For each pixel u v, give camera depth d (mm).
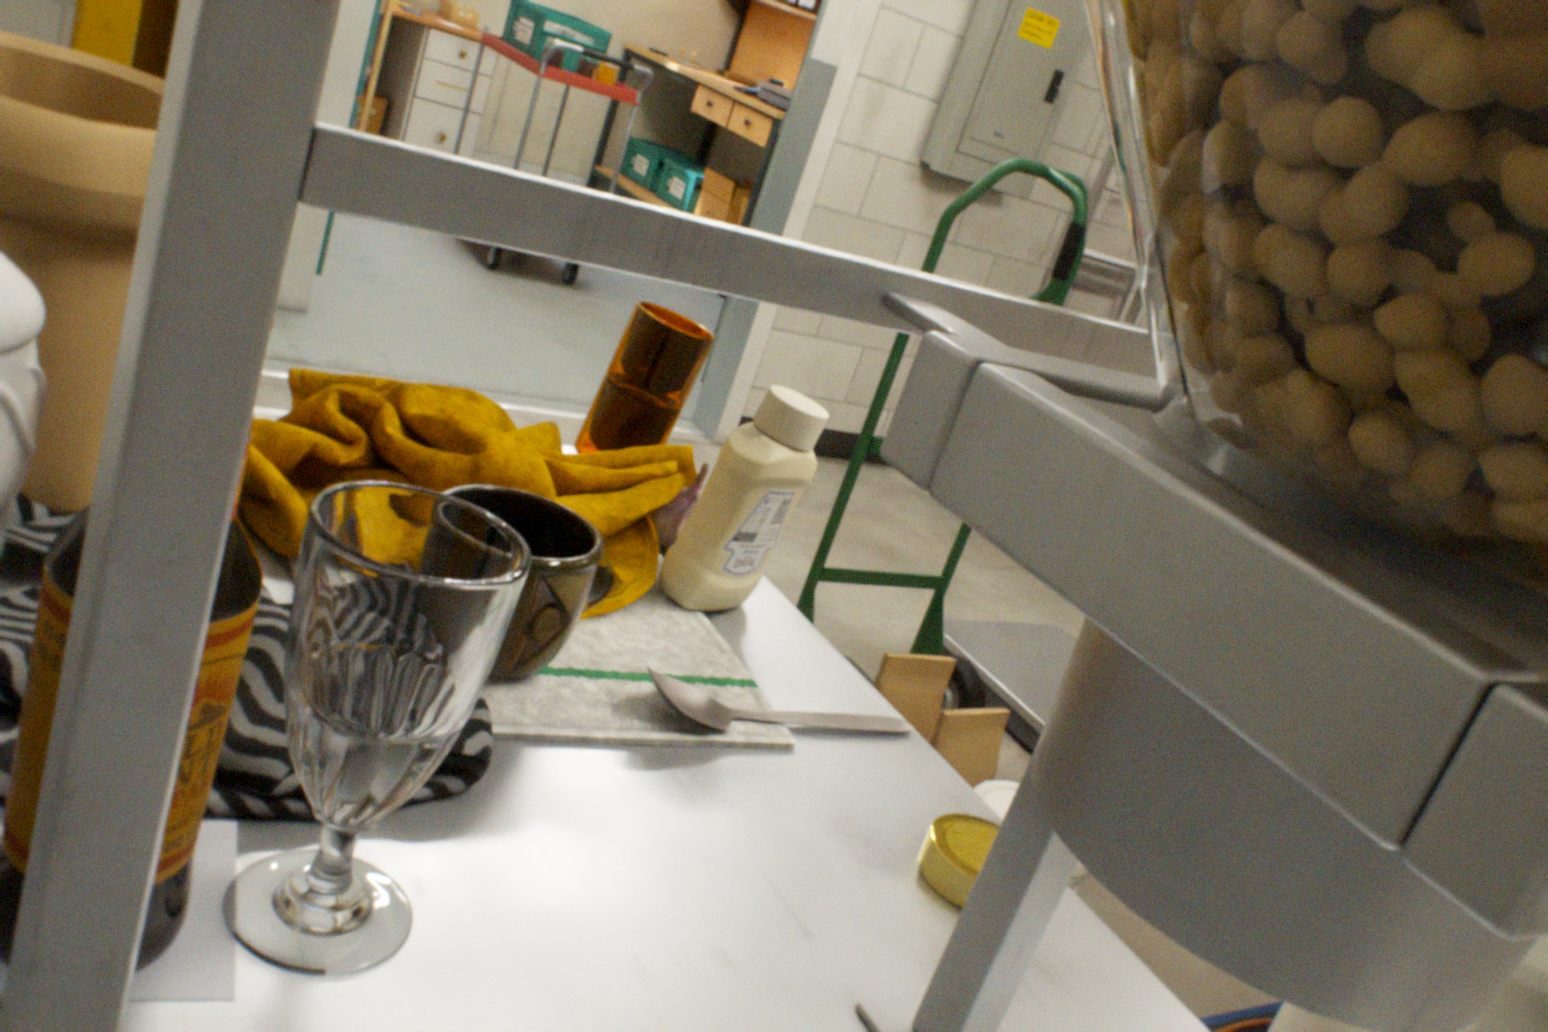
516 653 666
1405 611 166
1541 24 143
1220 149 177
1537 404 168
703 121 7994
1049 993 604
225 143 251
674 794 652
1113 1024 598
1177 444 228
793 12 6972
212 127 248
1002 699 3009
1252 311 185
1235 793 205
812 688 808
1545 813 146
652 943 545
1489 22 146
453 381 3964
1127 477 198
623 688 722
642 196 7182
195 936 468
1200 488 192
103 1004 322
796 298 330
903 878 650
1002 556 4168
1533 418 169
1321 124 169
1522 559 202
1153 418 231
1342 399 193
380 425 804
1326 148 169
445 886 535
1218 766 207
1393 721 162
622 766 659
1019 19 3985
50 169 583
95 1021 323
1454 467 182
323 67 254
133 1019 428
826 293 334
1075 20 4091
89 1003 319
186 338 263
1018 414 218
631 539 903
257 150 254
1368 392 184
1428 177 160
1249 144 188
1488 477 179
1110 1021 600
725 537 822
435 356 4126
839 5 3911
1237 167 182
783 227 4042
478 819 582
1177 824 212
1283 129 174
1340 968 205
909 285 346
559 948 524
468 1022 474
